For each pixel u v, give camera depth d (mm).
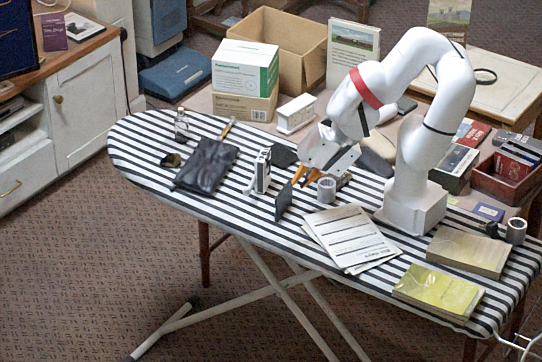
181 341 3365
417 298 2363
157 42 4453
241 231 2614
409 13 5193
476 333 2346
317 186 2744
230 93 3057
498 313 2368
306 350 3338
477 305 2385
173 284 3582
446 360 3309
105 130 4099
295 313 2869
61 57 3761
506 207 2772
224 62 3005
